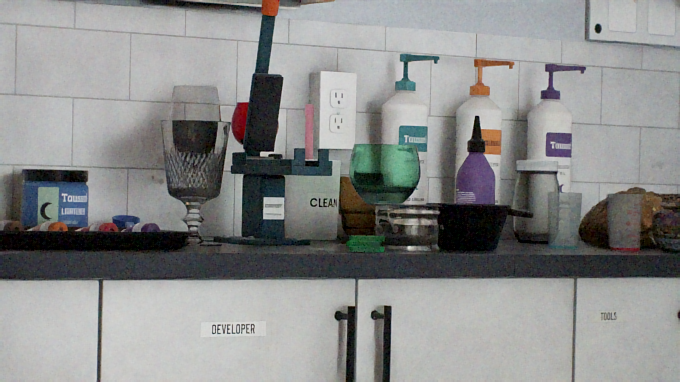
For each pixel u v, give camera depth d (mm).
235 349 2614
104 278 2527
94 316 2500
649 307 3016
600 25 3738
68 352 2481
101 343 2507
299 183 3250
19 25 3096
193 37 3268
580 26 3735
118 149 3195
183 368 2572
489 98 3476
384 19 3487
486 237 2965
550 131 3529
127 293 2525
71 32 3146
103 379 2509
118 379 2520
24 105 3103
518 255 2853
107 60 3182
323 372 2691
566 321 2926
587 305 2948
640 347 3007
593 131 3746
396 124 3355
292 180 3258
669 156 3854
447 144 3558
